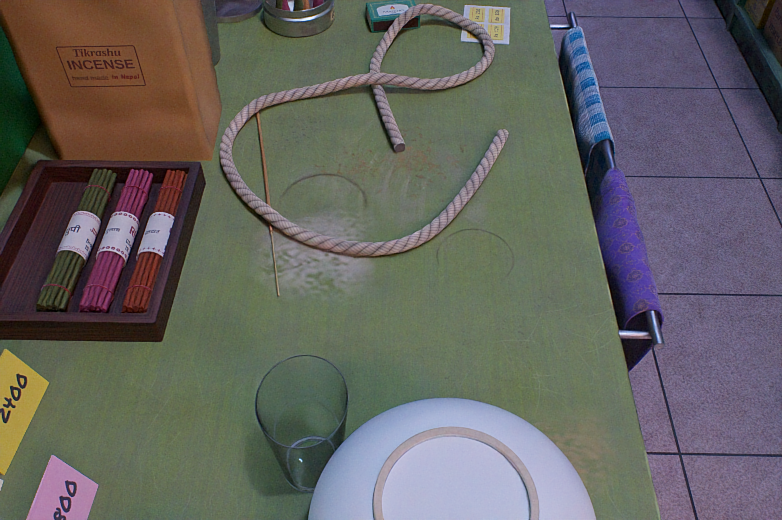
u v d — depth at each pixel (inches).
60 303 20.40
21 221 22.47
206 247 22.75
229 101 27.66
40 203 23.63
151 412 18.95
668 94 73.90
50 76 22.67
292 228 22.65
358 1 32.45
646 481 17.71
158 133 24.43
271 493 17.51
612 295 23.44
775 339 54.10
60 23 21.21
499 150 25.28
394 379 19.60
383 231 23.20
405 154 25.64
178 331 20.64
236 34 30.70
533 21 31.36
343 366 19.87
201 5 24.36
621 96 73.68
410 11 30.09
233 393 19.32
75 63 22.19
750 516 45.33
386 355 20.11
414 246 22.52
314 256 22.47
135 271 20.90
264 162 25.17
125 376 19.67
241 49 29.96
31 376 19.01
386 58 29.53
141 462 18.03
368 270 22.13
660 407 50.36
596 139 26.76
